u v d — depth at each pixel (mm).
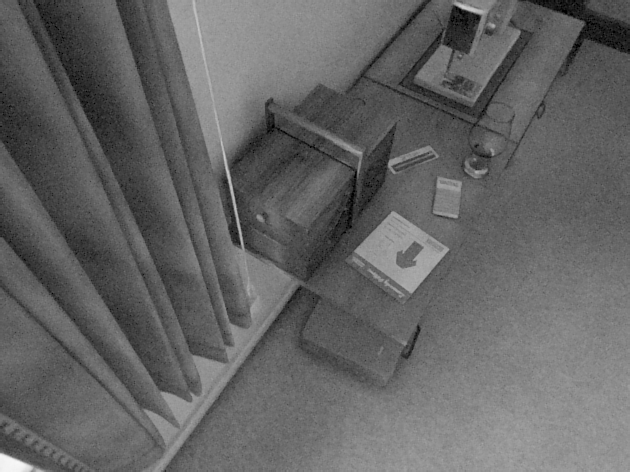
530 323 1789
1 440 489
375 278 997
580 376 1689
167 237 590
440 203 1105
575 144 2288
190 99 465
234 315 927
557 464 1534
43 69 313
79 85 415
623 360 1727
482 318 1792
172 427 1408
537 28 1489
